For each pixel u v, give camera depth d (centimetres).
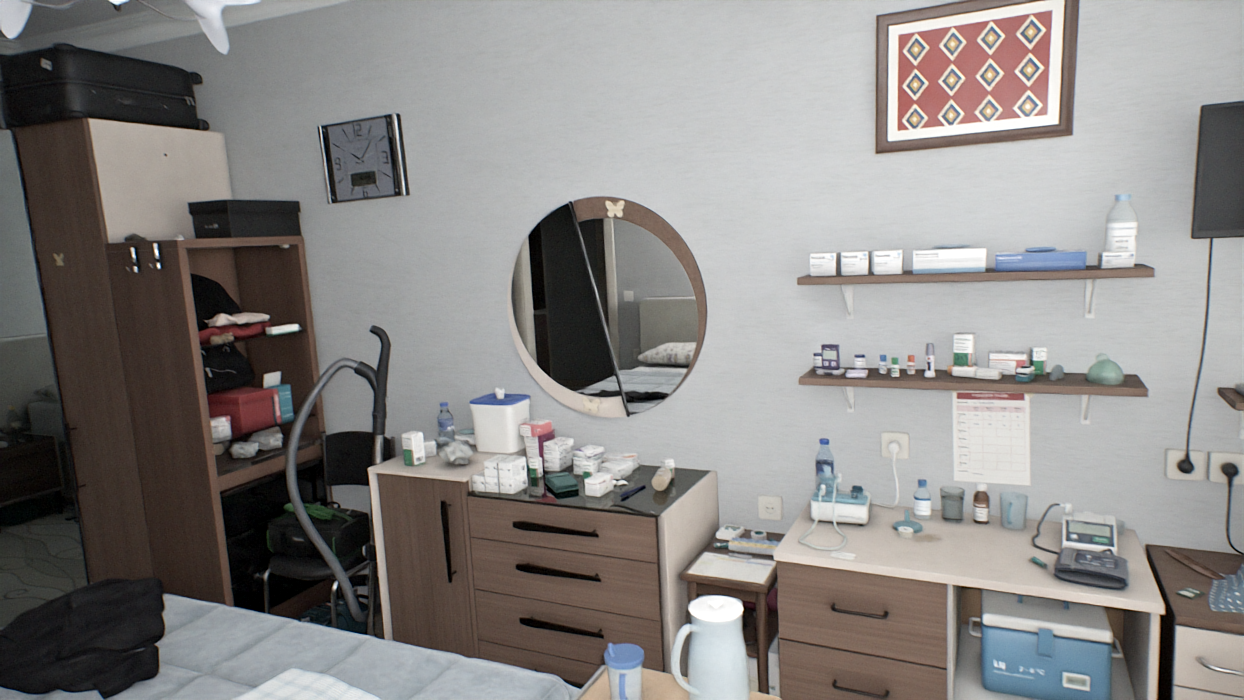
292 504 305.8
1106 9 219.2
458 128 313.9
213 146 361.9
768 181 265.2
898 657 220.4
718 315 280.2
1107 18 219.4
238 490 325.2
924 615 215.5
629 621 257.5
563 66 290.3
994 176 236.7
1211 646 191.4
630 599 256.0
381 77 325.7
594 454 293.4
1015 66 229.3
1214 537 228.4
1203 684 193.4
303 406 300.4
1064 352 236.4
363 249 344.6
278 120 353.2
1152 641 195.3
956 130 238.2
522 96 299.5
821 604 227.5
